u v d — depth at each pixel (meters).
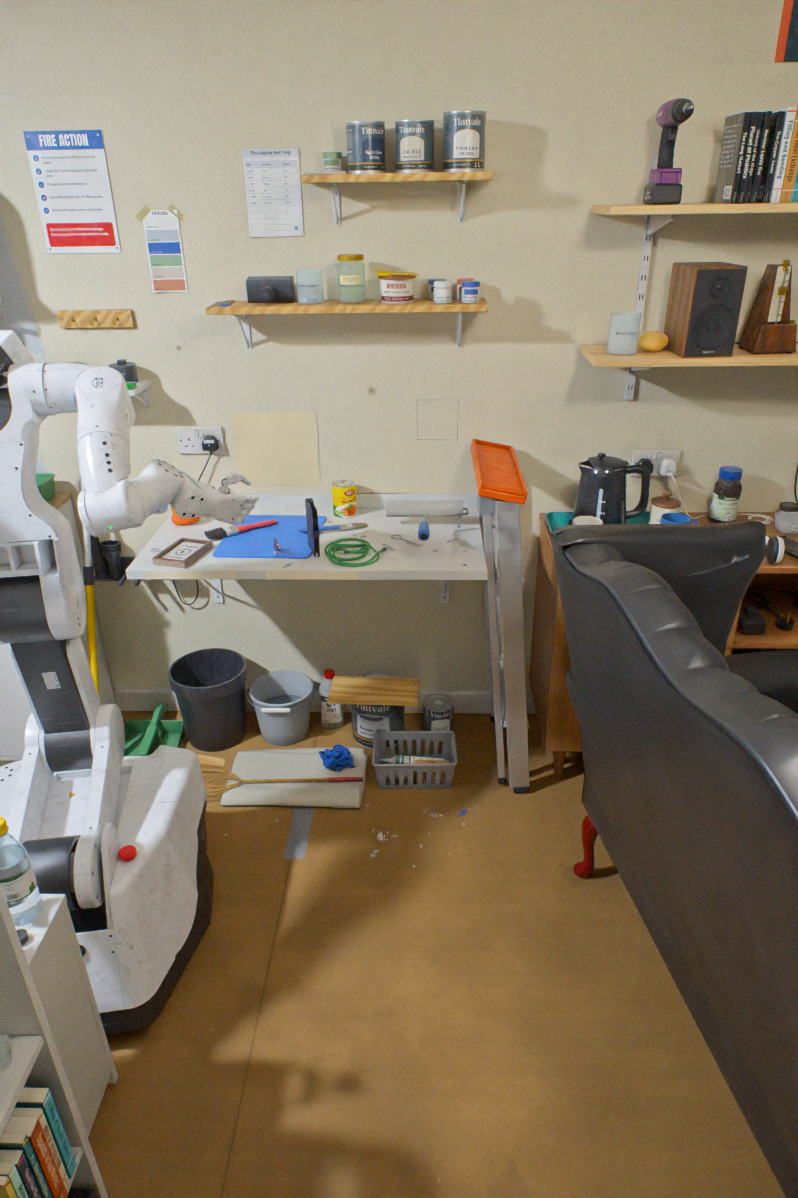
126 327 2.297
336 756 2.597
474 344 2.297
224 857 2.272
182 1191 1.508
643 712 1.402
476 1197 1.492
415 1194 1.498
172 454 2.483
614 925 2.040
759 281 2.193
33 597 1.629
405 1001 1.857
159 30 1.973
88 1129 1.561
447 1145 1.574
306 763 2.611
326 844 2.312
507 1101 1.649
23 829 1.737
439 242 2.175
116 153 2.102
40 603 1.630
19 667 1.750
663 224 1.995
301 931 2.039
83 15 1.964
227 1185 1.516
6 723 2.524
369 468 2.482
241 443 2.457
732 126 1.887
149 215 2.166
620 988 1.879
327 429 2.429
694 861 1.338
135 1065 1.729
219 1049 1.759
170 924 1.830
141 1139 1.593
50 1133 1.143
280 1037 1.782
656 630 1.324
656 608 1.357
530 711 2.873
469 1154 1.559
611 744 1.698
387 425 2.417
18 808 1.760
